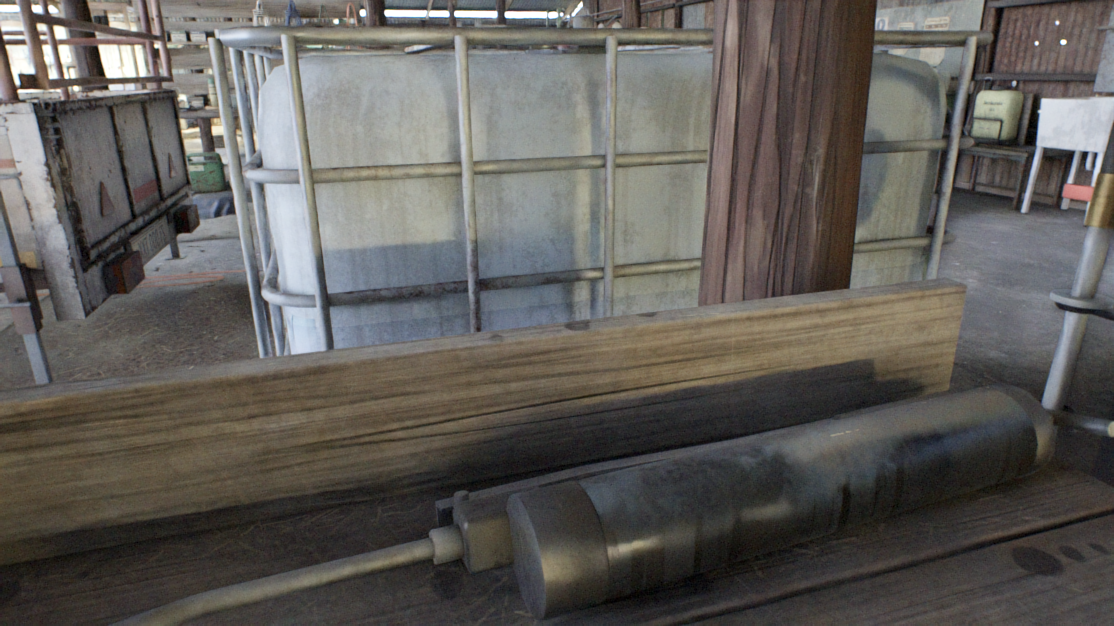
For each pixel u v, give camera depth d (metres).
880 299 0.479
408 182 0.947
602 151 1.016
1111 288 3.612
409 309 1.002
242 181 0.934
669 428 0.459
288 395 0.375
